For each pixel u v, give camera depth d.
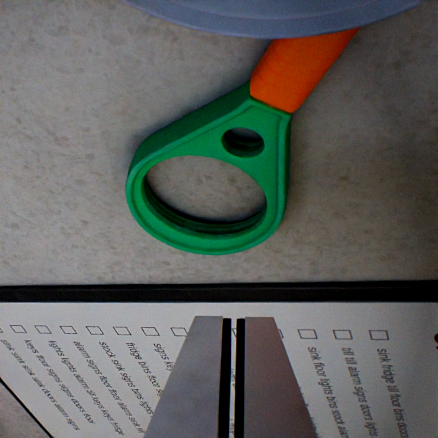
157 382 0.467
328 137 0.293
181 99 0.299
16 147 0.347
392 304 0.350
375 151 0.292
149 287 0.398
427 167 0.291
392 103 0.273
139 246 0.377
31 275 0.424
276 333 0.198
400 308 0.351
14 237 0.401
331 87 0.275
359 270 0.346
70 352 0.468
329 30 0.129
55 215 0.377
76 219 0.375
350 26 0.127
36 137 0.338
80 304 0.424
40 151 0.344
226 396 0.183
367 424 0.437
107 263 0.395
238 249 0.338
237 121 0.284
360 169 0.301
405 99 0.270
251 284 0.374
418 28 0.248
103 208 0.363
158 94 0.300
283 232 0.341
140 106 0.308
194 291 0.388
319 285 0.359
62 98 0.316
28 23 0.291
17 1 0.284
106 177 0.345
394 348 0.375
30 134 0.338
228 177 0.324
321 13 0.131
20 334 0.468
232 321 0.396
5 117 0.334
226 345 0.198
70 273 0.412
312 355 0.400
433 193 0.299
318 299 0.365
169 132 0.306
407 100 0.270
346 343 0.383
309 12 0.132
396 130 0.281
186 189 0.337
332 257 0.344
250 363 0.189
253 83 0.269
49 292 0.426
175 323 0.412
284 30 0.133
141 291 0.400
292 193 0.321
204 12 0.137
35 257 0.409
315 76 0.257
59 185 0.359
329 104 0.281
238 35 0.135
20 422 0.583
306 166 0.307
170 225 0.343
